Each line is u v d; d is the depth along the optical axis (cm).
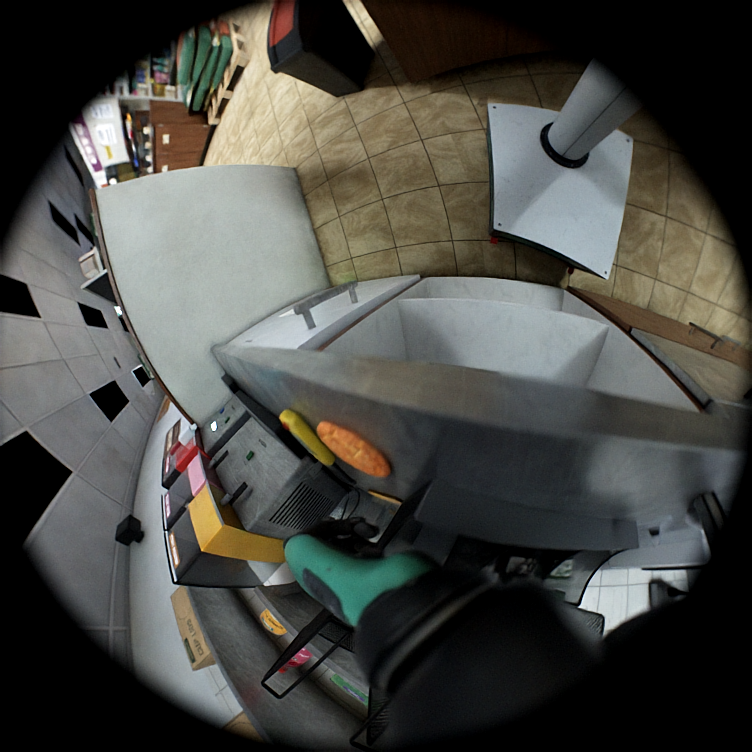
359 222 76.0
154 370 35.1
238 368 31.5
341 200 69.1
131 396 122.3
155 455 90.2
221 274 55.2
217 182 28.0
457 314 42.1
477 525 9.0
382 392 10.1
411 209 59.4
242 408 59.1
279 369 16.2
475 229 51.5
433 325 48.2
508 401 7.0
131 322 22.2
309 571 5.2
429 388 9.4
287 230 76.4
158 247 22.5
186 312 45.5
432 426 8.9
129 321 21.1
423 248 71.4
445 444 9.3
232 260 57.3
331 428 15.8
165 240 23.9
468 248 59.7
